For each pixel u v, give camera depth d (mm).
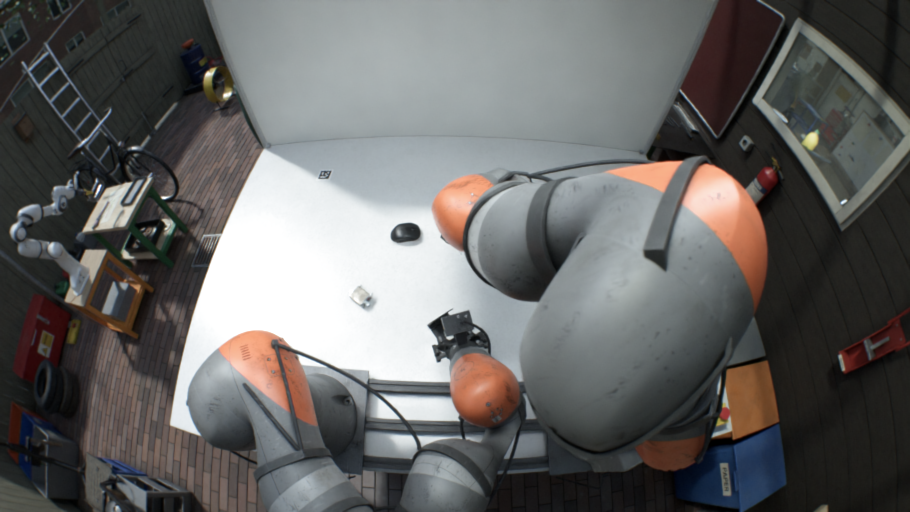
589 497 1398
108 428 1244
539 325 195
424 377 879
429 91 1197
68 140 1551
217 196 2335
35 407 1026
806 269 1011
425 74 1128
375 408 826
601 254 180
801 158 965
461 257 1080
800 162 995
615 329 155
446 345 813
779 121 1059
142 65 2384
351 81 1130
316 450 395
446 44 1020
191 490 1208
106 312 1454
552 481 1445
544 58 1062
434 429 781
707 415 307
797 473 837
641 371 145
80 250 1790
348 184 1232
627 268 163
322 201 1184
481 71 1121
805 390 937
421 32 974
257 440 367
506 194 342
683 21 833
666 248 150
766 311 1276
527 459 747
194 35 3227
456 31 975
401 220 1148
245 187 1222
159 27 2437
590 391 158
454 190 495
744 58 1178
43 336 1183
